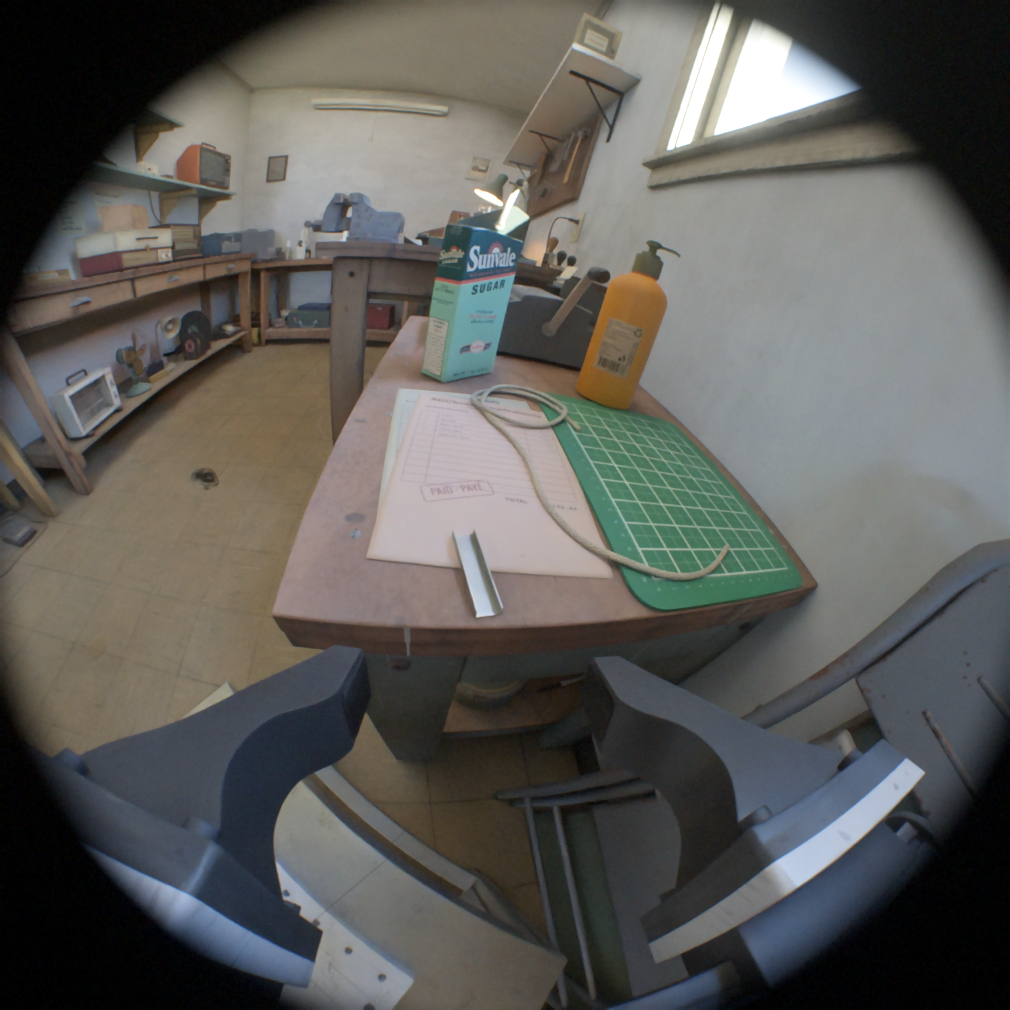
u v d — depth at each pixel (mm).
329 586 143
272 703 50
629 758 66
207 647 591
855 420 209
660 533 233
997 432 79
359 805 395
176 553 732
